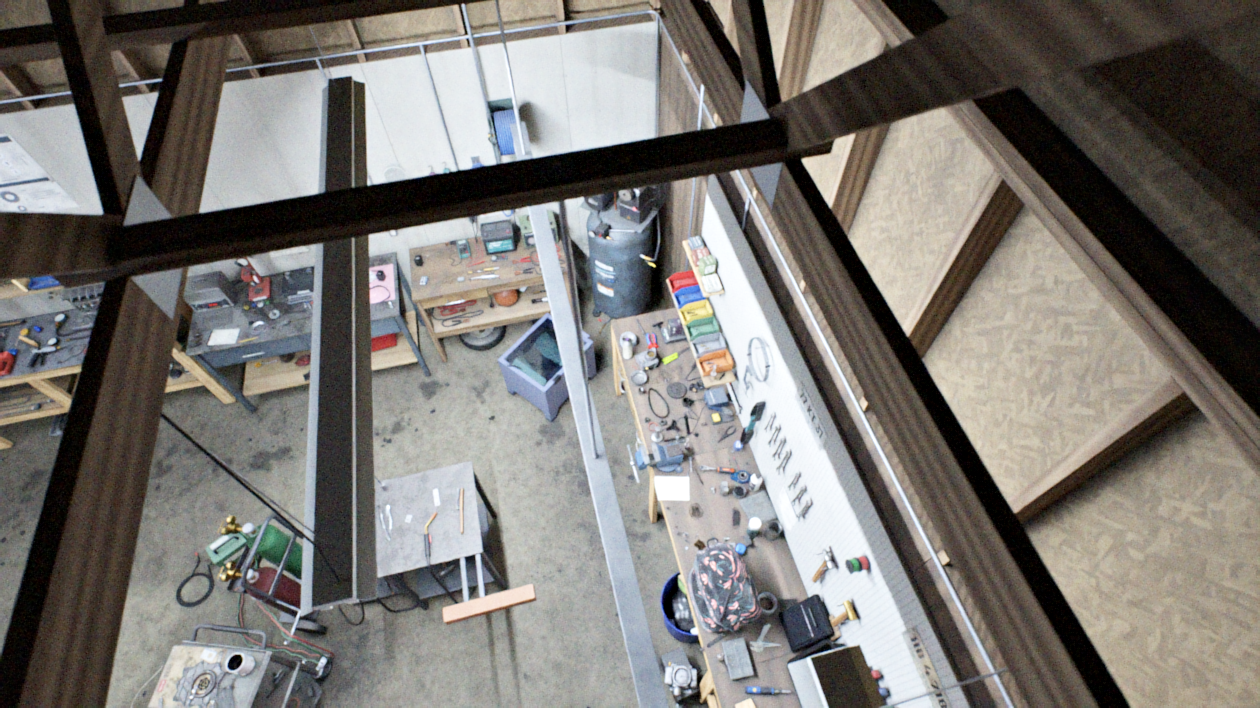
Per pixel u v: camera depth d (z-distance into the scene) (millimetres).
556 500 4837
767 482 3804
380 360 5301
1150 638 1519
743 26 1283
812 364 2836
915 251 2119
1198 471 1317
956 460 878
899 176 2120
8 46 1409
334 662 4225
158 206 1211
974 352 1931
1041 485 1598
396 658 4235
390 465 5011
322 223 1092
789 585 3556
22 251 866
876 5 1852
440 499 3904
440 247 5080
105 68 1141
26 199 3997
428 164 4495
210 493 4895
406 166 4466
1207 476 1300
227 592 4482
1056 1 581
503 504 4824
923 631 2293
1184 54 1174
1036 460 1768
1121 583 1569
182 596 4470
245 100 3830
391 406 5308
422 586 4245
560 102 4350
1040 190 1412
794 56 2514
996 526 826
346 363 2082
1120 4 524
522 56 4023
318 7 1491
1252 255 1132
